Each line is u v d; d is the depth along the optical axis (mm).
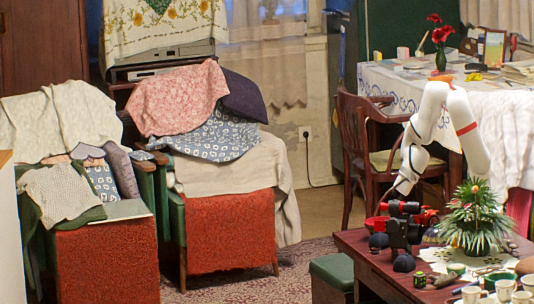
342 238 4820
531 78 6416
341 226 6774
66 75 7135
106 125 6660
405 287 4239
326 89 8251
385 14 7603
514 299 3870
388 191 6405
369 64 7317
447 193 6464
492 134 5502
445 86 4679
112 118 6665
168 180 6574
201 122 6830
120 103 7702
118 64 7207
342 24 7820
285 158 6540
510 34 7019
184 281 6418
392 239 4517
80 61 7148
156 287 6190
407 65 7119
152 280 6177
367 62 7389
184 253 6405
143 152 6442
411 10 7647
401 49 7403
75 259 6004
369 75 7189
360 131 6330
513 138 5403
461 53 7508
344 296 4985
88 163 6305
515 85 6443
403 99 6747
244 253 6452
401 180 4742
